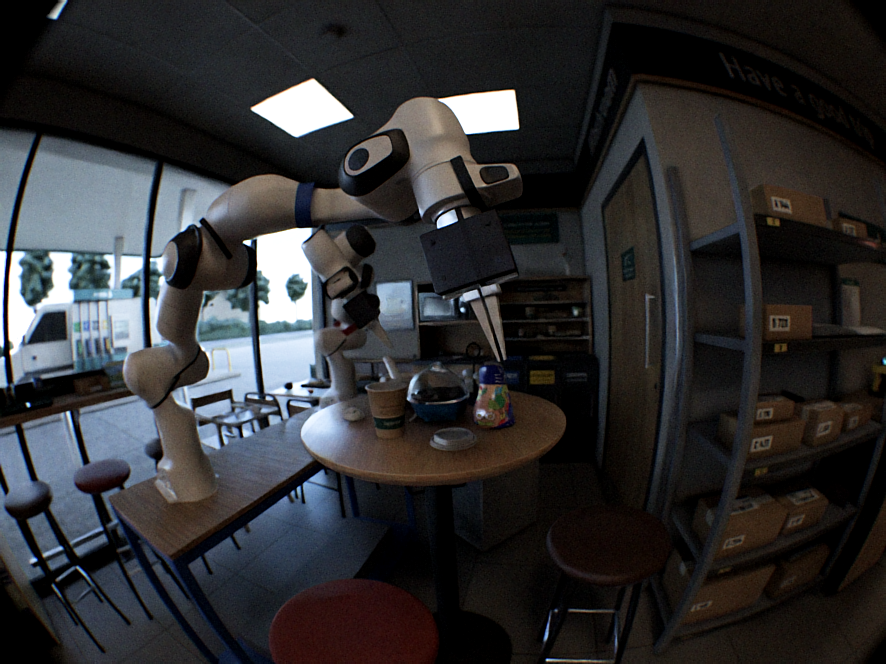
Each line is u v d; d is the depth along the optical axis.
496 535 1.638
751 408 0.603
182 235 0.416
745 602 0.646
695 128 0.924
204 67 1.029
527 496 1.782
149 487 0.560
